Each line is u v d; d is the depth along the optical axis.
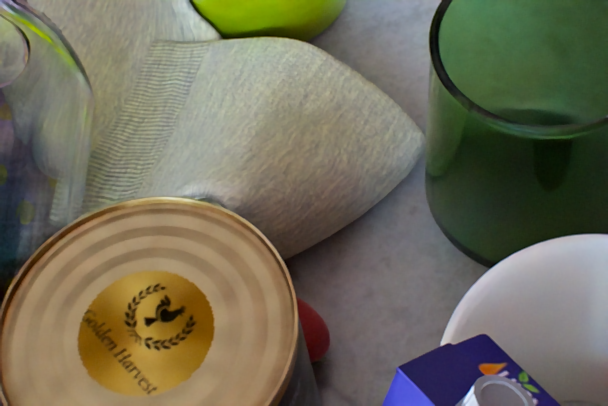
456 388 0.277
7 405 0.307
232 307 0.317
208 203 0.332
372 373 0.436
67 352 0.316
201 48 0.499
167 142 0.471
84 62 0.518
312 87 0.468
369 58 0.512
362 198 0.456
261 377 0.306
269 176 0.425
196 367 0.310
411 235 0.464
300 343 0.320
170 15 0.516
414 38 0.515
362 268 0.459
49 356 0.316
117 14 0.532
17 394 0.311
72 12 0.536
